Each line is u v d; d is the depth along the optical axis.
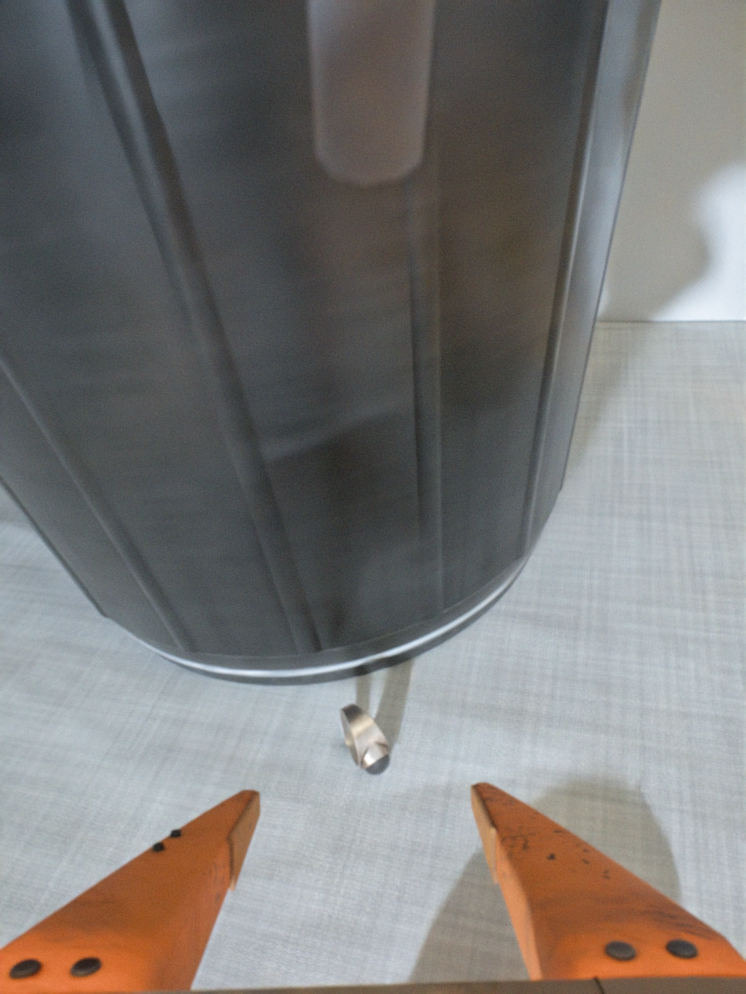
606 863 0.147
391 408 0.202
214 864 0.159
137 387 0.185
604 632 0.297
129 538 0.232
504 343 0.210
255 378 0.184
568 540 0.342
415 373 0.198
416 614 0.269
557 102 0.175
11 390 0.196
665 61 0.411
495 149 0.170
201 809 0.259
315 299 0.173
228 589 0.243
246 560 0.232
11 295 0.171
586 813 0.240
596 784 0.247
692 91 0.416
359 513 0.225
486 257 0.187
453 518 0.245
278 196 0.155
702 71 0.409
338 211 0.161
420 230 0.171
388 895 0.228
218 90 0.140
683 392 0.428
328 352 0.184
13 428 0.210
